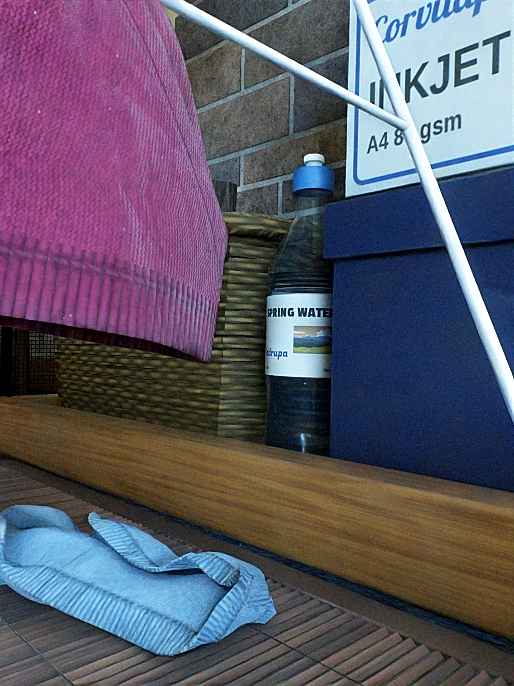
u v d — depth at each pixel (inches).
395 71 15.58
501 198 13.08
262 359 21.13
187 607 10.48
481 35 13.87
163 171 6.39
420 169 10.68
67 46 5.55
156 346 7.19
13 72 5.34
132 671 9.50
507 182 13.00
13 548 12.17
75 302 5.58
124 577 11.28
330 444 16.44
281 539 14.90
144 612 10.46
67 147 5.60
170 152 6.52
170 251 6.40
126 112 6.00
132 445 19.70
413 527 12.30
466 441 13.74
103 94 5.80
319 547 14.03
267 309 18.97
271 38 32.08
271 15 32.49
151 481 18.90
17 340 44.11
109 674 9.47
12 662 9.77
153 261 6.17
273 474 15.14
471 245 13.75
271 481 15.18
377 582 12.89
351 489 13.42
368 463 15.57
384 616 11.55
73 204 5.61
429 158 14.79
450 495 11.99
